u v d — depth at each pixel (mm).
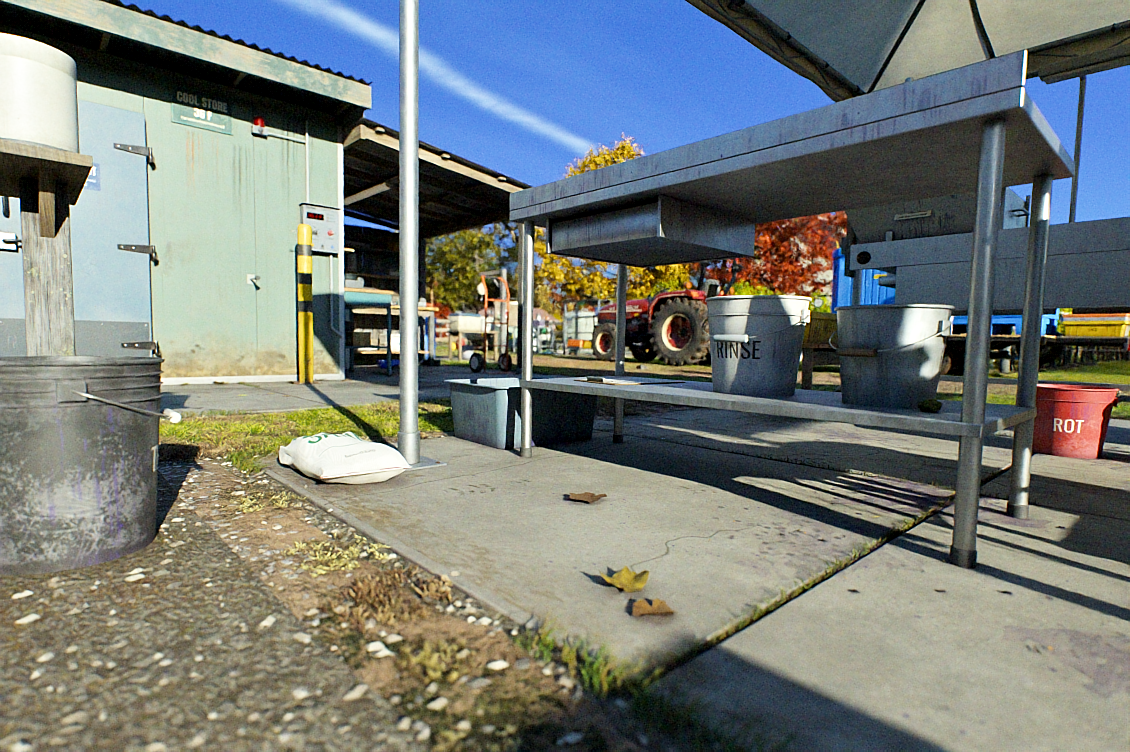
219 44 4388
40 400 978
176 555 1101
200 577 1004
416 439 1909
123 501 1082
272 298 5262
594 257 2113
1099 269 2420
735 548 1194
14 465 978
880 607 936
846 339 1414
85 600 910
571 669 729
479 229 40021
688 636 832
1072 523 1409
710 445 2397
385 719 643
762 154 1347
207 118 4825
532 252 2037
